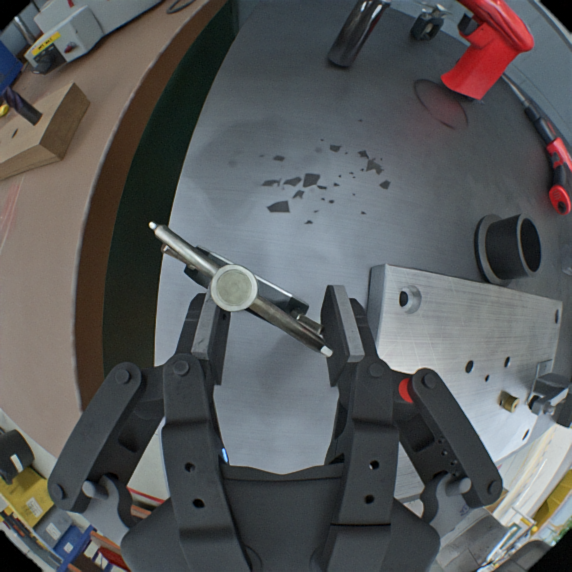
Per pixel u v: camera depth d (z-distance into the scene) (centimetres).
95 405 5.0
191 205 16.5
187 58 19.8
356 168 17.3
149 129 19.0
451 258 17.6
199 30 16.4
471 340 14.9
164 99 19.5
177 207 16.4
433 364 14.6
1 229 11.2
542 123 17.5
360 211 17.2
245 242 16.6
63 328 11.7
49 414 11.1
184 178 16.5
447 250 17.6
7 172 10.1
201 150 16.7
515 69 17.9
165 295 16.2
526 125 20.3
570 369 19.5
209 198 16.6
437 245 17.6
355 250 17.1
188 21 13.3
